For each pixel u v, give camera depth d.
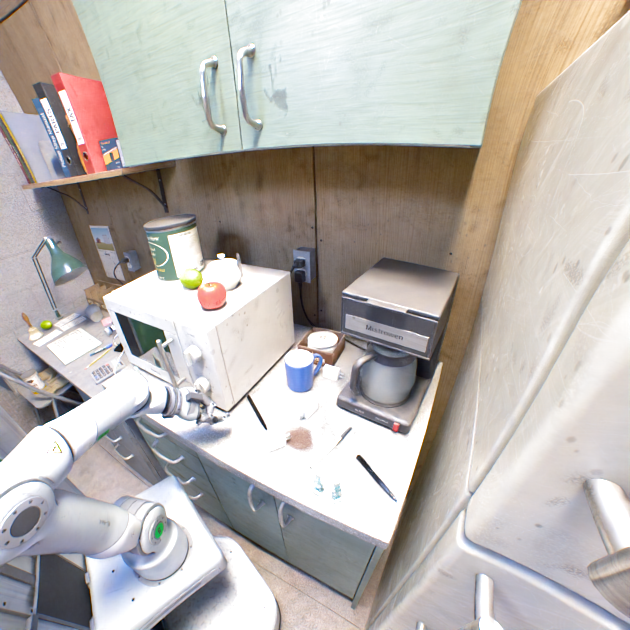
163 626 0.832
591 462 0.161
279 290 0.858
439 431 0.940
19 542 0.281
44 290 1.690
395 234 0.805
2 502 0.270
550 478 0.181
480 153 0.596
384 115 0.423
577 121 0.249
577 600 0.235
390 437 0.697
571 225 0.204
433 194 0.698
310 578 1.134
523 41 0.483
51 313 1.761
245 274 0.886
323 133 0.486
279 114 0.503
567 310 0.182
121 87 0.639
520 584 0.258
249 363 0.814
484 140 0.579
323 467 0.645
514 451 0.211
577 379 0.149
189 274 0.787
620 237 0.148
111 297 0.832
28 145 1.180
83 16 0.592
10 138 1.166
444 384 0.967
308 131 0.496
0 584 0.387
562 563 0.216
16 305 1.571
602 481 0.162
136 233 1.409
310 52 0.422
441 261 0.776
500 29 0.316
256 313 0.786
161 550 0.538
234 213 1.048
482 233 0.683
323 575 0.948
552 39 0.468
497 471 0.235
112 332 1.481
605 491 0.157
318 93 0.451
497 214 0.642
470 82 0.349
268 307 0.829
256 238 1.058
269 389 0.865
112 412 0.449
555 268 0.220
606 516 0.149
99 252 1.705
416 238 0.780
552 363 0.201
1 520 0.267
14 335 1.595
